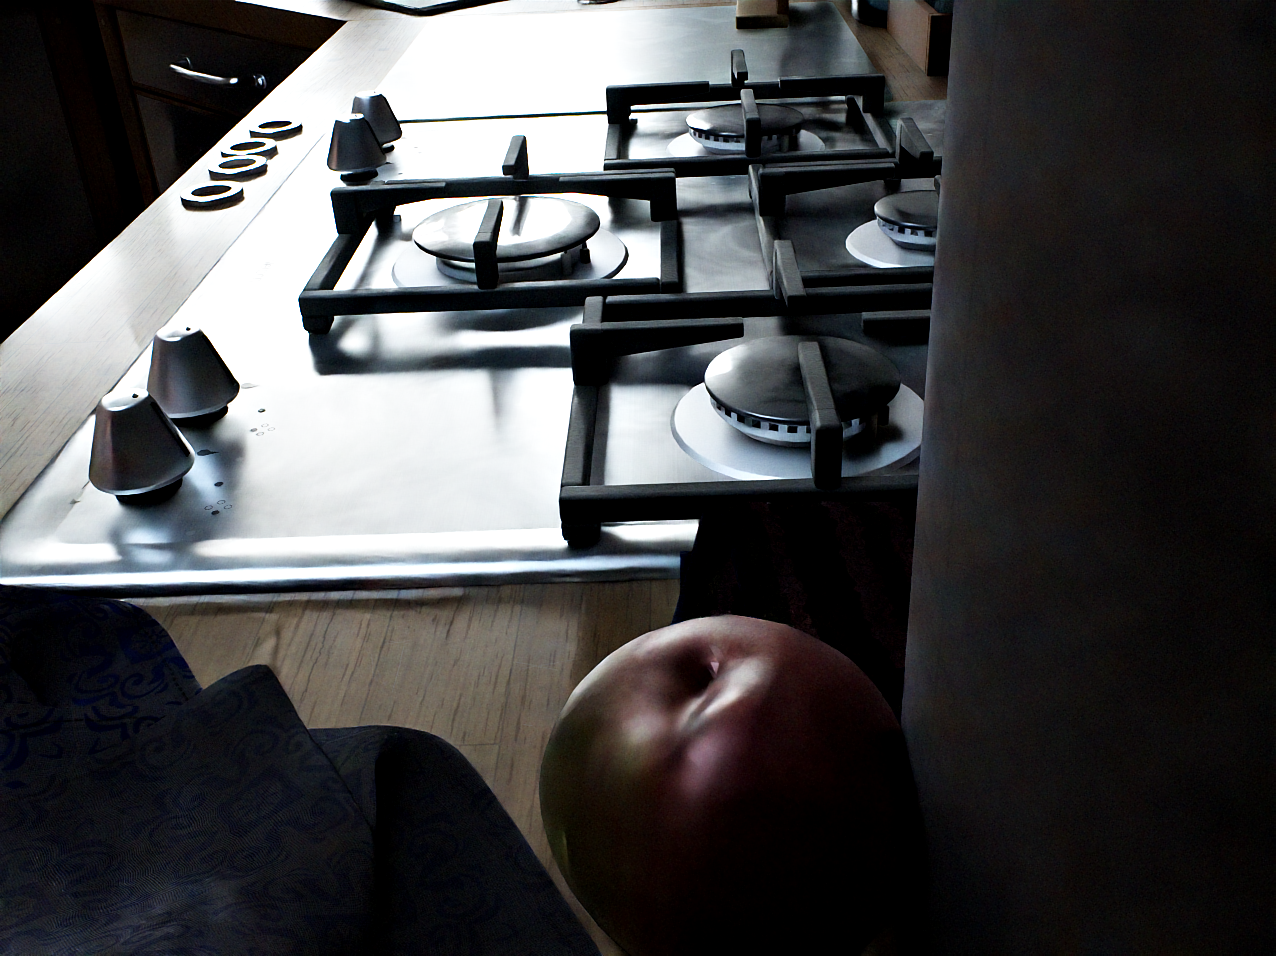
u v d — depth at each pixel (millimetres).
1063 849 222
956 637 230
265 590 423
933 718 247
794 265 527
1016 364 194
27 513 464
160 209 791
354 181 804
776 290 554
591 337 479
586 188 645
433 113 940
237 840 308
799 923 244
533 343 576
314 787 318
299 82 1076
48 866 304
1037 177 179
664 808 244
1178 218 163
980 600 219
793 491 415
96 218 1935
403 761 335
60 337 621
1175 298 168
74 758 343
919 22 1006
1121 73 162
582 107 934
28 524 457
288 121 950
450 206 752
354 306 587
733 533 387
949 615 231
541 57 1087
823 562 384
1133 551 188
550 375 546
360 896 289
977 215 196
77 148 1880
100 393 564
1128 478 184
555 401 525
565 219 657
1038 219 181
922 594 245
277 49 1469
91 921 277
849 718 254
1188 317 168
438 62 1090
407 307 587
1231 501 176
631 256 666
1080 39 165
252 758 335
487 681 378
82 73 1818
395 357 570
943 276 215
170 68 1601
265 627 407
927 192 667
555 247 626
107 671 389
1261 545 176
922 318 475
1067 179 174
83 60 1809
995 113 185
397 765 333
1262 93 151
